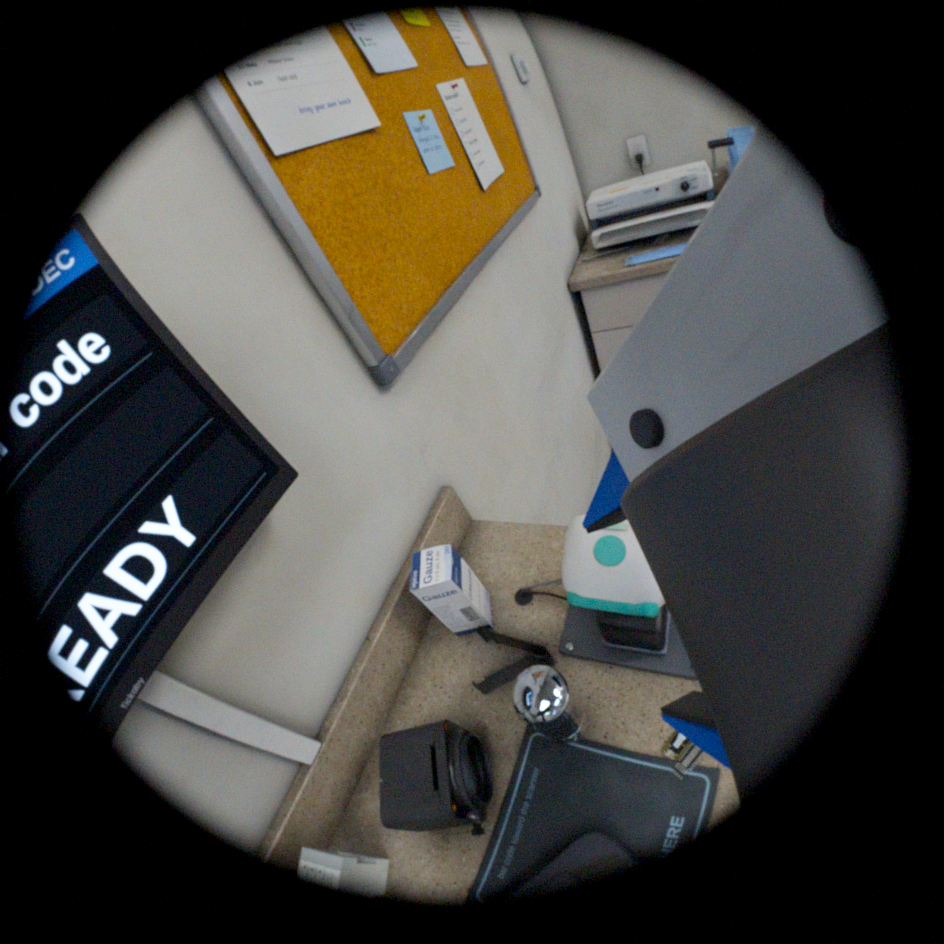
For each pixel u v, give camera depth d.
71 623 0.192
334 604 0.451
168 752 0.284
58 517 0.193
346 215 0.461
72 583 0.196
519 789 0.372
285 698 0.389
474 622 0.509
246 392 0.371
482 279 0.778
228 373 0.355
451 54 0.681
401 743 0.372
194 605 0.259
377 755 0.456
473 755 0.398
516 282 0.920
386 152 0.523
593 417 1.493
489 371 0.791
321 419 0.445
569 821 0.333
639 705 0.387
